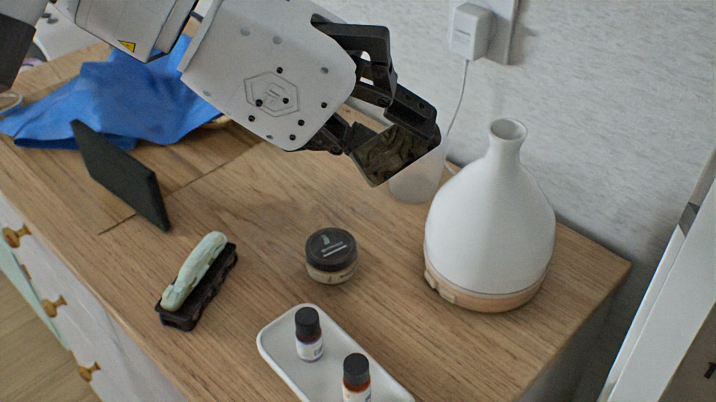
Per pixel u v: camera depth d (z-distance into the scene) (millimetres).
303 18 404
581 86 670
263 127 458
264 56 405
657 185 665
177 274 709
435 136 471
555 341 638
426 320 658
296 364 617
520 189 594
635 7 588
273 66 410
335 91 417
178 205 792
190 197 803
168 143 880
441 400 592
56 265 894
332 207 785
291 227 761
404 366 619
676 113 611
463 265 619
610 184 707
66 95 953
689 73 584
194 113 888
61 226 768
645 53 603
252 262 721
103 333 900
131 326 659
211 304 678
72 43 1158
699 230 438
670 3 565
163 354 633
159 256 730
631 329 567
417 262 717
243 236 751
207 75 428
